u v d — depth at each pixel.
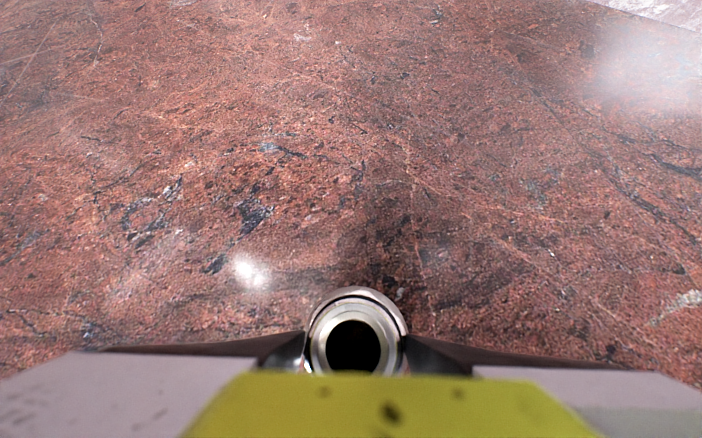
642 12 0.245
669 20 0.239
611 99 0.208
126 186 0.194
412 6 0.269
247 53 0.250
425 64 0.233
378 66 0.235
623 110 0.203
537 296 0.151
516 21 0.252
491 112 0.208
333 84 0.228
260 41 0.256
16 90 0.243
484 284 0.155
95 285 0.165
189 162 0.201
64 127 0.221
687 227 0.164
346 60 0.240
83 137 0.216
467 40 0.244
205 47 0.256
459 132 0.201
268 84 0.232
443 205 0.177
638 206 0.171
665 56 0.224
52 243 0.178
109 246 0.175
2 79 0.250
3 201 0.194
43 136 0.218
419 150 0.196
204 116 0.219
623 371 0.050
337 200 0.182
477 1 0.267
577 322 0.145
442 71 0.229
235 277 0.163
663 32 0.236
